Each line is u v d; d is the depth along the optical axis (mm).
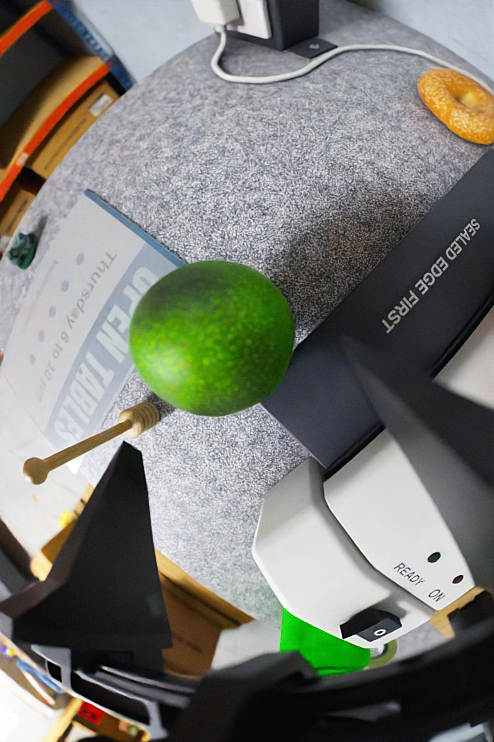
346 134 143
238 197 160
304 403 138
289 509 132
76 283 183
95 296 182
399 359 129
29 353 199
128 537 74
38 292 190
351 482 113
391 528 95
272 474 182
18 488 1462
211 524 194
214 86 147
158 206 168
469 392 95
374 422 135
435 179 139
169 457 191
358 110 137
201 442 185
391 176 144
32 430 1332
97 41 331
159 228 170
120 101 157
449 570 88
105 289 180
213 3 69
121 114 159
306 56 129
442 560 88
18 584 1515
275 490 170
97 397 192
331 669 108
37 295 190
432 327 124
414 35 102
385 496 101
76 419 198
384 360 60
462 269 117
